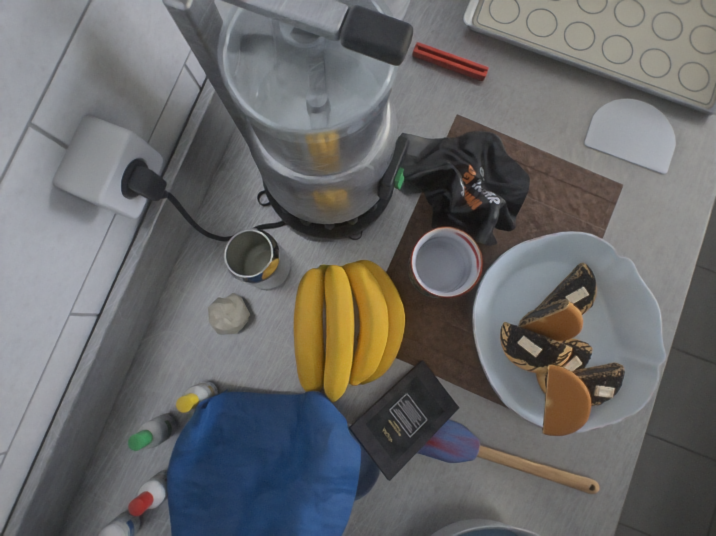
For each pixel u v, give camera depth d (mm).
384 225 629
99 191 373
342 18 288
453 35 663
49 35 322
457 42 661
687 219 628
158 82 465
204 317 615
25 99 322
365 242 626
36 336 428
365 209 545
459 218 593
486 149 620
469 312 609
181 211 492
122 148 379
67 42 341
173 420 588
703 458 1449
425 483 587
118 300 518
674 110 647
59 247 413
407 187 635
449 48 660
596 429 594
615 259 576
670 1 663
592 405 558
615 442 592
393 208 632
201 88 553
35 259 390
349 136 356
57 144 367
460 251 592
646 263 621
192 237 628
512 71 655
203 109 545
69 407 503
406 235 623
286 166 423
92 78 376
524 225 623
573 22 660
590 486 586
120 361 572
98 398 552
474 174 610
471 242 550
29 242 376
